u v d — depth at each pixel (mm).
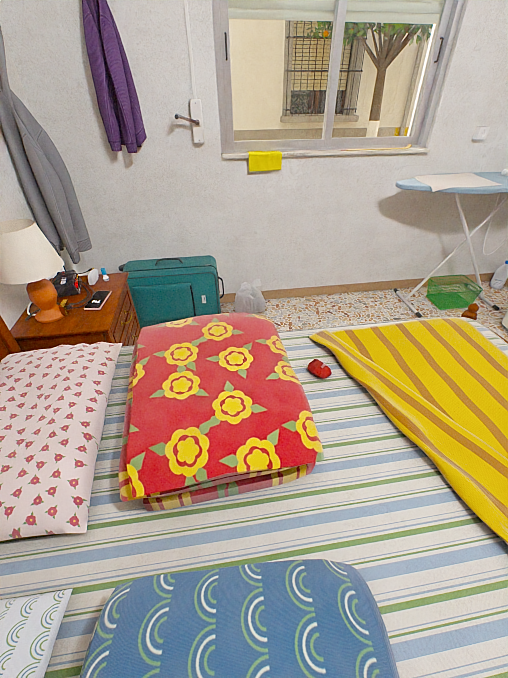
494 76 1844
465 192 1819
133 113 1649
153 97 1678
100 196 1927
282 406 804
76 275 1551
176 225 2099
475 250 2562
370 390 1013
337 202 2163
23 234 1113
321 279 2515
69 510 715
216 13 1540
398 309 2425
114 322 1416
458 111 1930
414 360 1168
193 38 1560
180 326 1068
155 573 668
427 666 559
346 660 451
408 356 1185
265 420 772
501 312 2393
